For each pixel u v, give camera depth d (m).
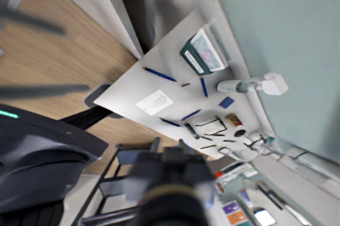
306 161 0.483
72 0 0.645
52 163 0.221
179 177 0.086
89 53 0.814
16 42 0.692
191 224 0.055
